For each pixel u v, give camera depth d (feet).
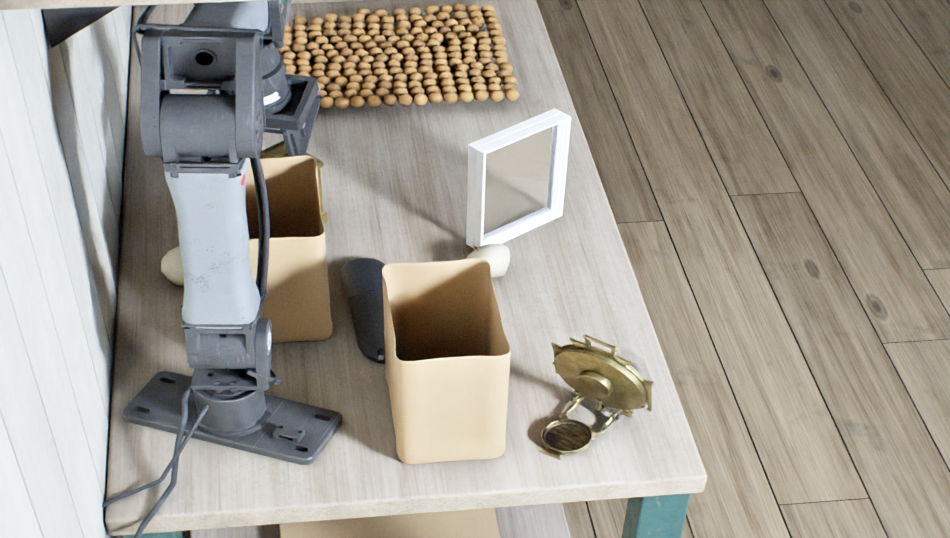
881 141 10.412
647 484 4.798
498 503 4.781
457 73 6.491
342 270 5.514
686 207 9.770
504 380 4.558
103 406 4.877
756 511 7.755
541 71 6.676
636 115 10.596
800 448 8.111
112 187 5.661
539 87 6.574
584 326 5.356
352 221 5.801
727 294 9.098
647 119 10.560
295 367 5.158
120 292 5.444
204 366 4.701
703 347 8.723
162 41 4.188
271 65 5.098
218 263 4.467
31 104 4.035
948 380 8.553
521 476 4.790
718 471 7.966
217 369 4.805
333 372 5.143
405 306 4.942
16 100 3.817
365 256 5.636
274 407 4.961
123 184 6.036
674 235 9.538
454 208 5.880
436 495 4.721
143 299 5.417
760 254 9.407
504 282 5.536
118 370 5.127
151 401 4.970
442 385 4.542
